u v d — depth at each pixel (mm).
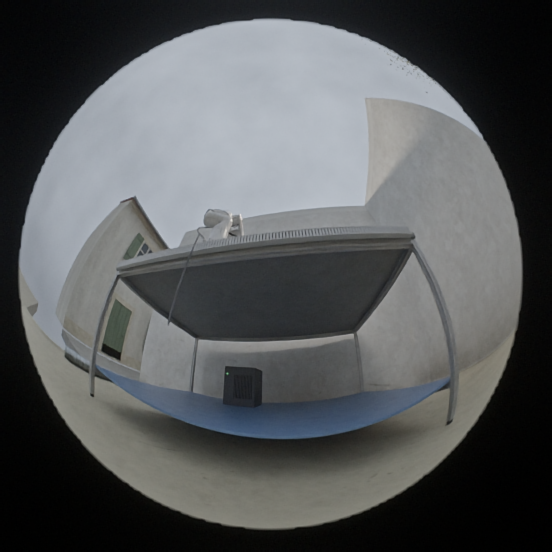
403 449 154
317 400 1160
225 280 856
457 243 739
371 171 2137
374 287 908
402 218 1667
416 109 428
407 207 1487
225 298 1003
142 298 999
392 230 578
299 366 1517
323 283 871
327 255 706
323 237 612
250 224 3034
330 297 988
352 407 555
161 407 372
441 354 892
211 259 681
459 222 651
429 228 1151
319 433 289
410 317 1486
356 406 553
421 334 1316
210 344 1819
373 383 1215
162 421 598
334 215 2777
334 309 1122
